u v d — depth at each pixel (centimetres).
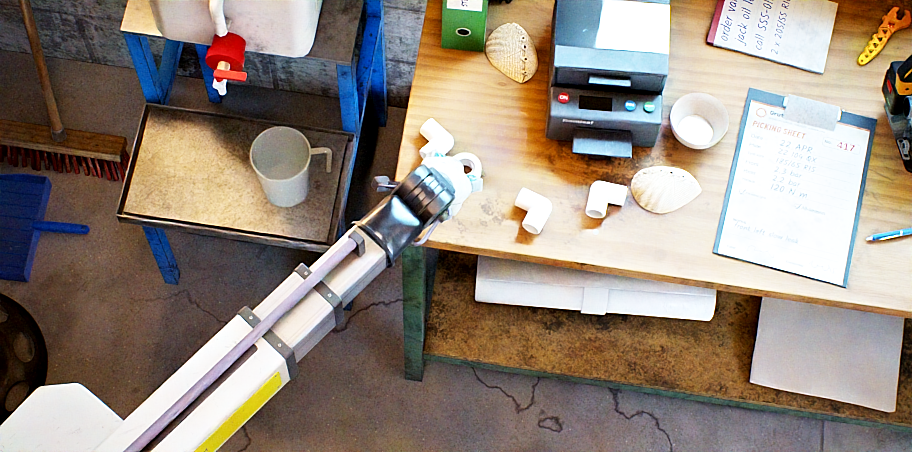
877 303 250.5
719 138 256.7
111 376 335.4
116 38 354.1
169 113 302.2
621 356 319.5
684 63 268.1
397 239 209.9
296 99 364.8
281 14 261.0
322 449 330.0
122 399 333.4
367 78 310.7
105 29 350.9
